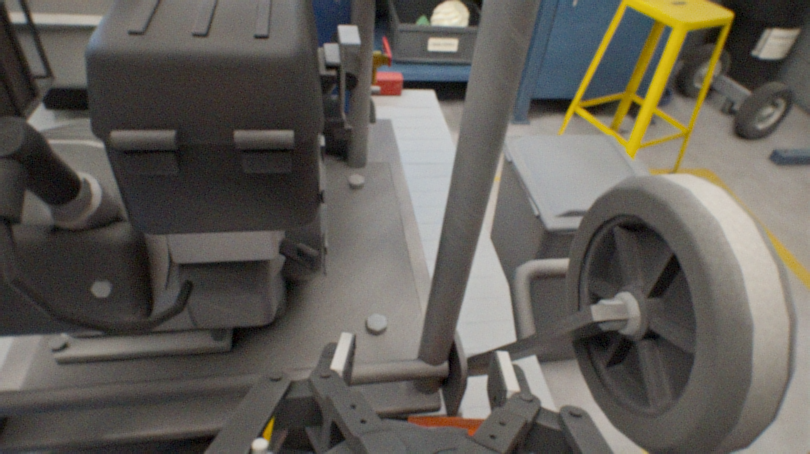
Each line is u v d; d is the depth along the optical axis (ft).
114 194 1.025
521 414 0.669
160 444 1.602
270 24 0.760
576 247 1.118
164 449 1.606
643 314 0.910
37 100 1.072
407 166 3.145
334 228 2.069
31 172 0.775
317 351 1.650
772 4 8.331
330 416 0.625
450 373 1.517
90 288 0.972
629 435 0.950
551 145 4.102
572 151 4.068
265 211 0.850
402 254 2.000
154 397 1.347
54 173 0.824
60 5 1.123
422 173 3.109
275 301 1.232
